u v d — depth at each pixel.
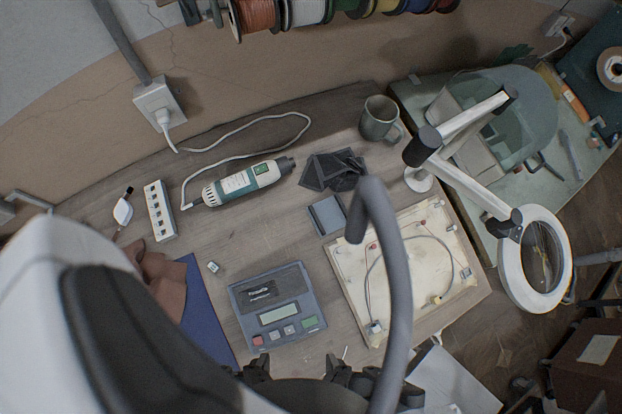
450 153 0.444
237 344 0.450
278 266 0.503
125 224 0.486
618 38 0.538
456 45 0.657
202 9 0.307
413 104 0.696
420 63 0.693
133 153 0.515
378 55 0.594
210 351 0.436
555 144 0.741
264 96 0.574
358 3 0.250
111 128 0.414
